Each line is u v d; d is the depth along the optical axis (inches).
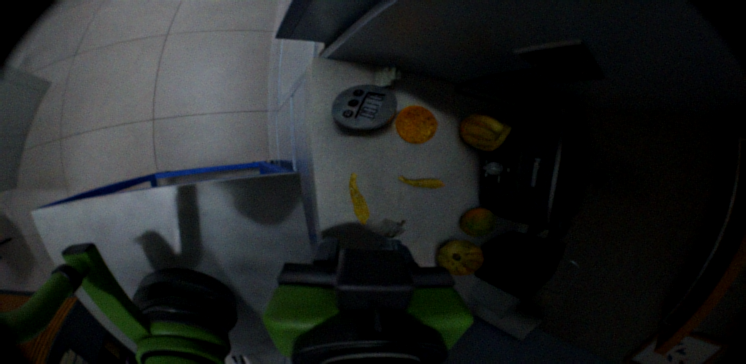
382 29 6.91
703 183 6.99
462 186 17.72
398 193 14.67
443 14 5.40
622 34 3.13
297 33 7.88
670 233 10.36
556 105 17.32
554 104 17.08
